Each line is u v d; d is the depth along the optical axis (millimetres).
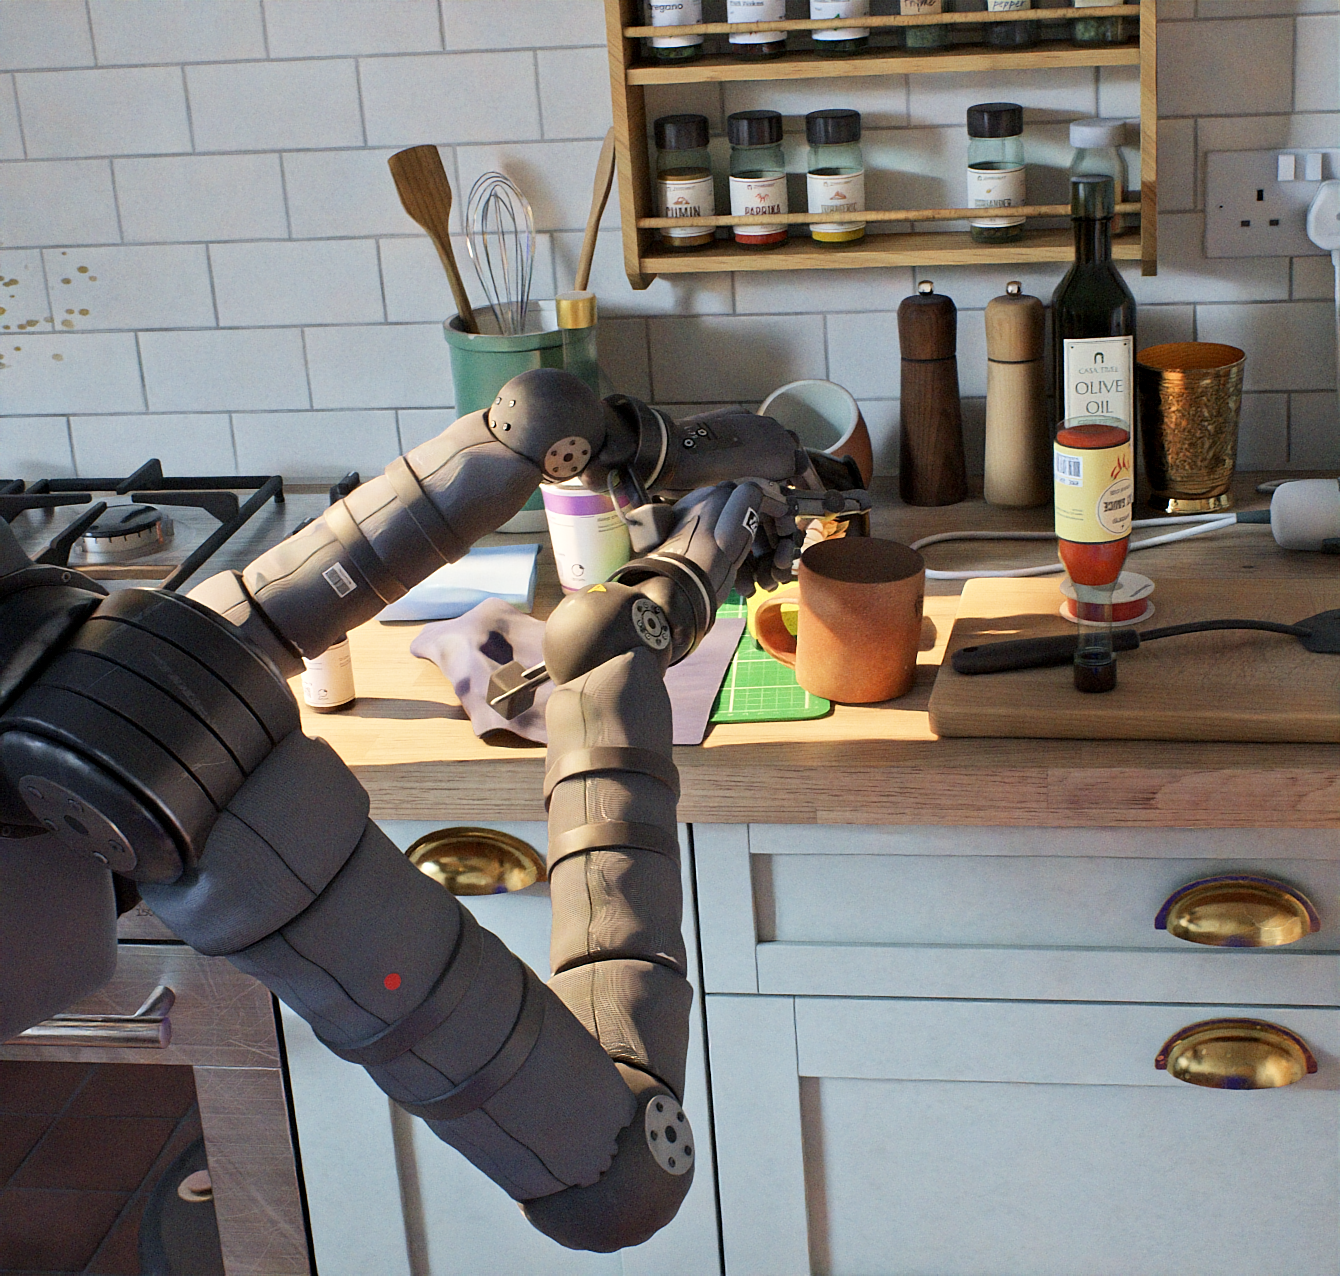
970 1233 1781
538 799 1658
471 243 2018
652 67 2024
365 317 2205
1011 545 1988
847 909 1704
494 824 1714
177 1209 2115
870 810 1623
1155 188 1985
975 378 2139
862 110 2073
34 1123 2258
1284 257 2063
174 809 1086
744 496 1576
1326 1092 1697
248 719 1111
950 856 1678
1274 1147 1718
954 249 2033
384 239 2177
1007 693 1657
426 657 1839
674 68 2015
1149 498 2046
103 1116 2261
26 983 1228
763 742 1660
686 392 2184
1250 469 2125
